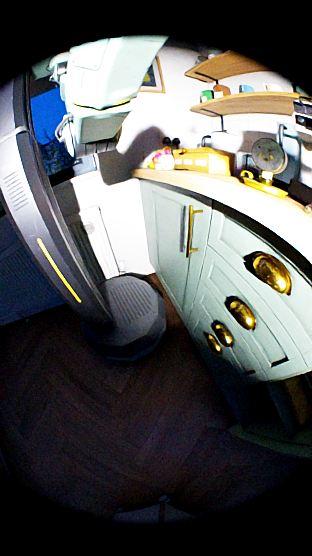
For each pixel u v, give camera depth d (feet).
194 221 1.255
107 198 2.460
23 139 0.350
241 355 1.100
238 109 0.757
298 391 0.530
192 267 1.637
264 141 0.334
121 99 0.181
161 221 2.142
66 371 2.503
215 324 1.494
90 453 1.153
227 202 0.629
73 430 1.514
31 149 0.478
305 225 0.265
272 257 0.583
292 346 0.498
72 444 1.241
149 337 2.286
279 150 0.296
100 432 1.571
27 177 0.570
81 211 2.194
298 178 0.541
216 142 1.283
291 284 0.490
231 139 1.139
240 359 1.122
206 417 1.669
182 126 1.658
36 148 0.607
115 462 1.055
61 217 1.371
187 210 1.333
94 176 2.049
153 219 2.398
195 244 1.397
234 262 0.932
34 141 0.530
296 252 0.423
